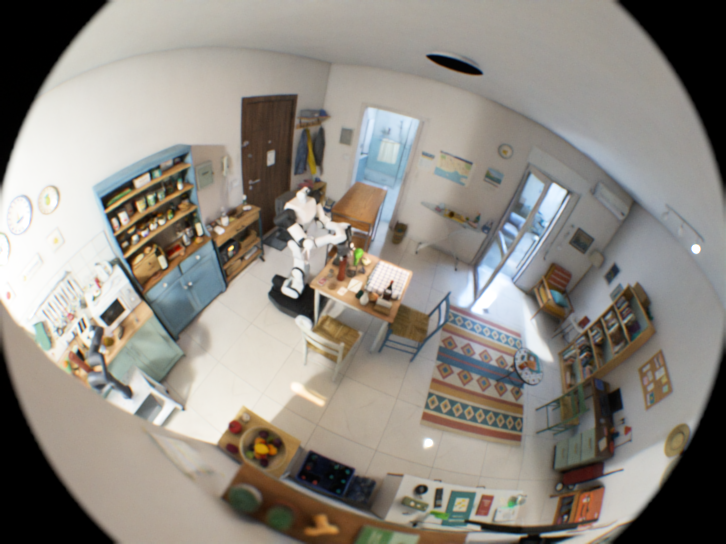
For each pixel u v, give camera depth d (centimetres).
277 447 94.7
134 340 119.7
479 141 282.4
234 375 195.2
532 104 139.9
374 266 240.6
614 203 203.0
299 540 29.0
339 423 185.8
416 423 195.7
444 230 394.5
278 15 66.9
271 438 98.4
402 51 134.7
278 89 226.3
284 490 40.6
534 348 287.3
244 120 208.4
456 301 333.1
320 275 217.1
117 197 98.8
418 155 333.7
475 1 30.7
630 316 152.4
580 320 273.9
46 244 46.5
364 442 175.4
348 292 208.6
